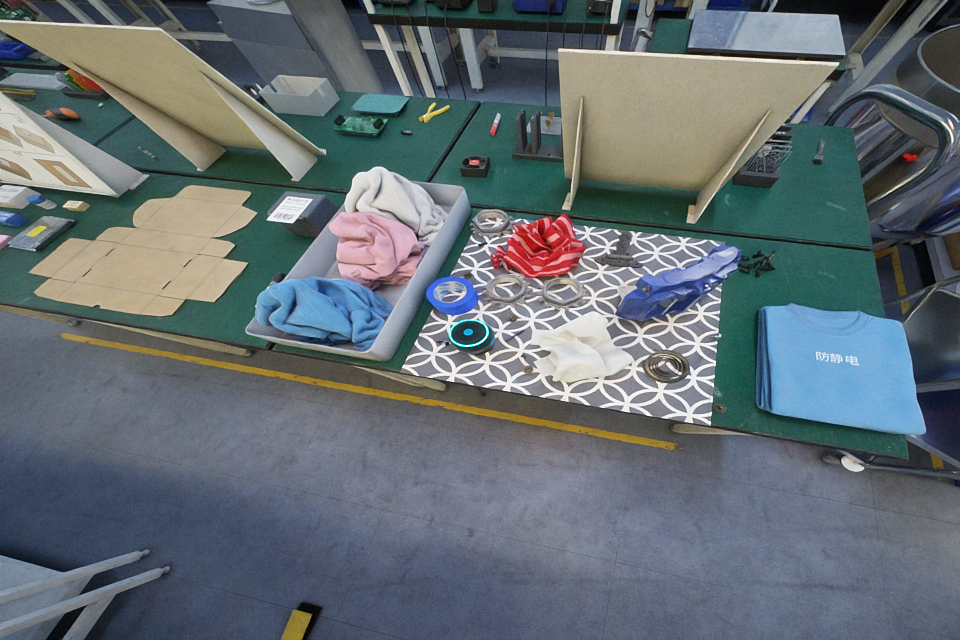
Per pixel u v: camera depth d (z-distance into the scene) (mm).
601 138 559
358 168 776
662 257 627
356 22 2842
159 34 475
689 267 447
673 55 387
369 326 525
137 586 1070
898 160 864
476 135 817
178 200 743
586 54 401
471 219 690
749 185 702
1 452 1281
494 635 984
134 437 1289
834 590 1003
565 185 726
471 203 711
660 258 626
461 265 635
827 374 478
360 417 1293
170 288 632
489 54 2192
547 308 585
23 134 638
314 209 616
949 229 982
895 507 1095
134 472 1230
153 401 1353
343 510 1148
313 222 622
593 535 1089
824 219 656
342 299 526
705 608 995
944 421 778
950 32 856
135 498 1189
